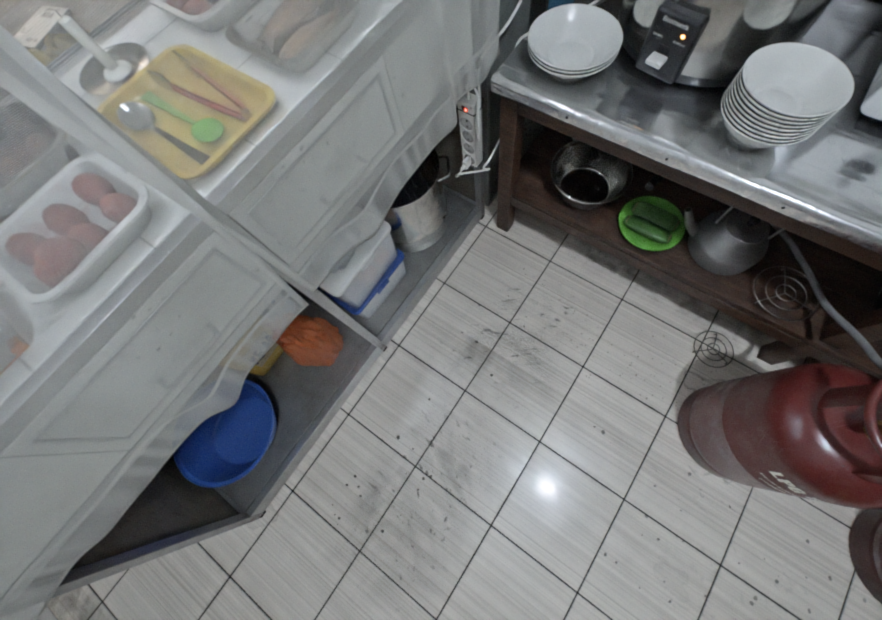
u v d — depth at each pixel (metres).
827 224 0.664
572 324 1.318
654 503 1.112
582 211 1.184
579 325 1.314
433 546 1.124
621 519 1.106
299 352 1.067
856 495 0.699
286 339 1.014
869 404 0.630
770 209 0.740
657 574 1.053
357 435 1.254
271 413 1.108
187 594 1.139
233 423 1.210
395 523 1.154
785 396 0.777
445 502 1.162
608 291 1.348
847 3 0.816
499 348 1.312
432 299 1.399
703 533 1.076
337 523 1.169
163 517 0.916
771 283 1.053
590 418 1.208
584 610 1.040
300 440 1.178
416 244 1.309
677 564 1.057
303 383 1.238
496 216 1.494
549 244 1.431
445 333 1.347
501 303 1.367
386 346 1.333
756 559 1.045
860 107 0.687
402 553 1.125
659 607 1.028
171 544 0.842
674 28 0.662
